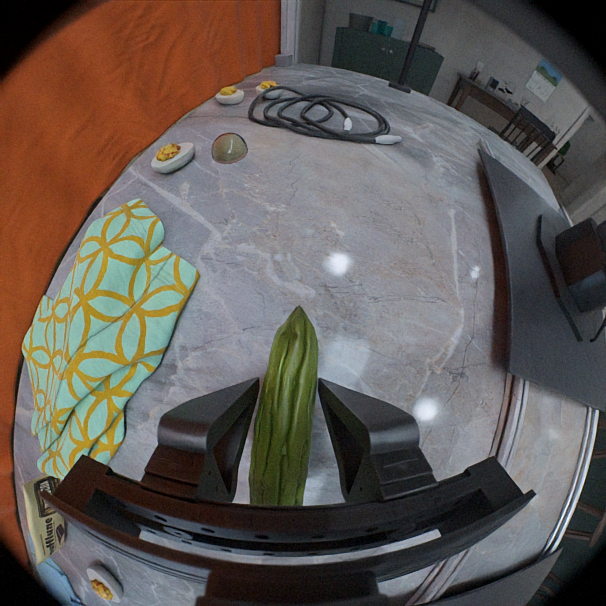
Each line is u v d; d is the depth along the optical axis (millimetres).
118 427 121
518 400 133
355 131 253
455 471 132
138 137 208
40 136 75
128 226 151
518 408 130
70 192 154
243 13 173
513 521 104
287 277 176
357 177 218
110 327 125
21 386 117
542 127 656
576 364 139
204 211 193
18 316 119
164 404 140
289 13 226
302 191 206
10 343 110
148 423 134
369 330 167
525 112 673
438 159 251
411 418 67
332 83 328
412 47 239
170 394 143
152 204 196
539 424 142
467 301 180
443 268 189
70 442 92
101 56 69
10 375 108
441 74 1176
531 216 205
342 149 234
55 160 111
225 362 154
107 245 136
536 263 175
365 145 242
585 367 138
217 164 216
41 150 86
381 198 210
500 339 171
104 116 139
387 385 155
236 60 262
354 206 203
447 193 226
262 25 236
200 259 177
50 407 95
